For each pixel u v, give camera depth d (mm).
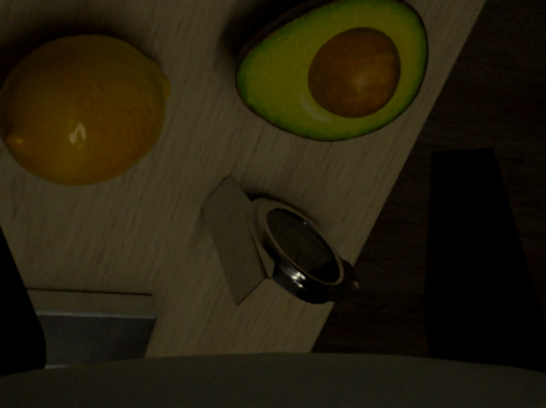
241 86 399
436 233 66
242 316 532
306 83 407
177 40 416
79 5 393
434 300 70
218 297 518
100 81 358
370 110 404
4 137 358
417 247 1885
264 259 430
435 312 70
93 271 482
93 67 359
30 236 458
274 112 411
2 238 71
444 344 66
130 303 491
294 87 407
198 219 481
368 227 518
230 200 459
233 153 462
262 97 405
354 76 391
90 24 400
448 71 468
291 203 492
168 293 506
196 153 455
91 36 378
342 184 493
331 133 427
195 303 516
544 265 2029
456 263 60
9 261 72
